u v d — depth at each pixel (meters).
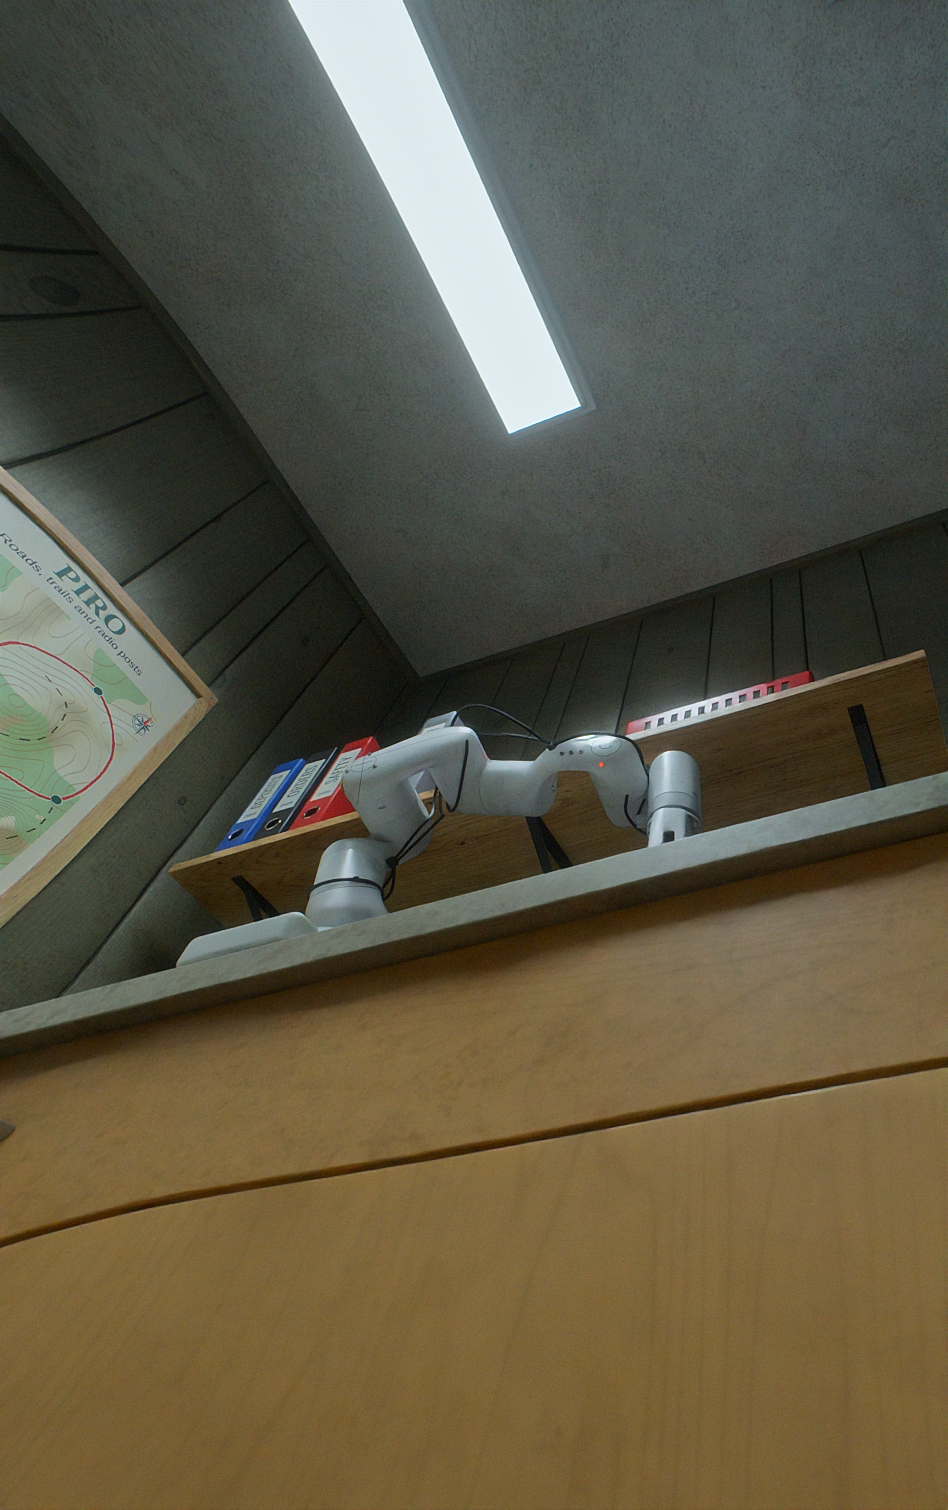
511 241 1.760
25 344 1.602
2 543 1.426
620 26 1.606
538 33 1.615
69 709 1.445
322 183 1.757
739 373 1.989
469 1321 0.324
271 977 0.526
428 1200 0.373
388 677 2.403
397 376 1.993
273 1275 0.370
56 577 1.487
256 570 1.989
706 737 1.295
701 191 1.756
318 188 1.762
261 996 0.534
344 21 1.579
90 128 1.755
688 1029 0.397
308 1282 0.361
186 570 1.780
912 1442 0.249
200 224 1.813
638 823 1.116
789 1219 0.313
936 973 0.374
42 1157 0.485
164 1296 0.382
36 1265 0.424
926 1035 0.352
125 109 1.732
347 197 1.769
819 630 1.951
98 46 1.697
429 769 1.207
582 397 1.968
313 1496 0.297
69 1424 0.355
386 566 2.308
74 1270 0.413
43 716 1.401
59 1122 0.505
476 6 1.604
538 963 0.469
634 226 1.797
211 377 1.977
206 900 1.540
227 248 1.834
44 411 1.581
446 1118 0.406
